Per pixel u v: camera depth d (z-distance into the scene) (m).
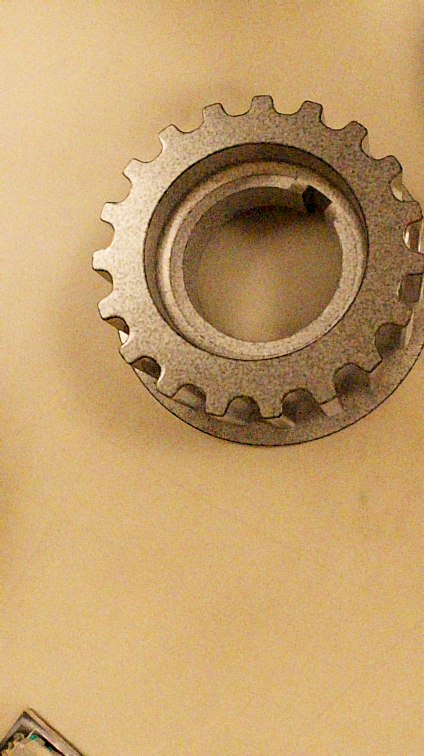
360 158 0.126
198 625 0.140
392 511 0.136
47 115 0.164
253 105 0.132
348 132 0.128
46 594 0.147
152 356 0.129
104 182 0.158
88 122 0.161
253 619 0.138
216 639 0.139
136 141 0.158
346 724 0.132
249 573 0.140
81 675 0.143
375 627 0.133
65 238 0.158
